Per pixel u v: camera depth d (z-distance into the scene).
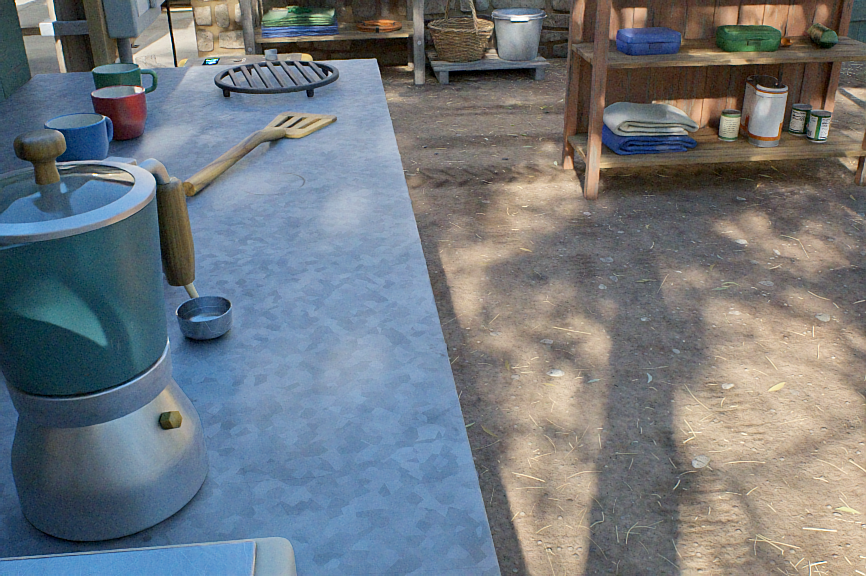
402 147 3.730
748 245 2.777
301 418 0.516
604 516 1.665
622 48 3.053
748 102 3.276
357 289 0.666
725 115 3.264
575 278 2.582
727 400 2.008
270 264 0.708
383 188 0.861
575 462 1.815
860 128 3.910
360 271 0.694
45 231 0.350
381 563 0.410
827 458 1.809
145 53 5.588
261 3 4.900
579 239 2.834
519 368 2.143
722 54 3.032
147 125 1.075
